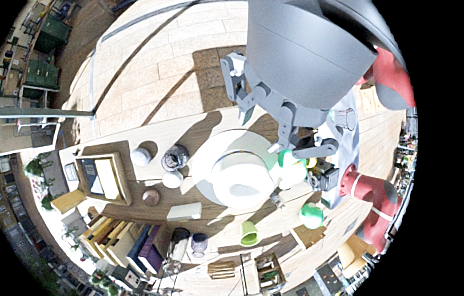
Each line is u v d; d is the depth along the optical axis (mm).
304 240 494
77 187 529
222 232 457
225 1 990
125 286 596
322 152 71
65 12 819
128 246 378
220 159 382
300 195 410
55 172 1257
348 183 329
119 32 1148
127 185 469
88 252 1219
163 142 438
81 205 546
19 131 679
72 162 511
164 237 416
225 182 304
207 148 424
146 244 346
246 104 123
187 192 450
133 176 466
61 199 376
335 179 253
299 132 389
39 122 1030
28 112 388
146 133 441
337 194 383
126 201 435
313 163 320
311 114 65
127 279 662
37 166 906
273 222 433
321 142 72
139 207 481
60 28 881
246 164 298
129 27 1131
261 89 86
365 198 196
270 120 397
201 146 424
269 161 408
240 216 442
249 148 411
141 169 458
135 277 776
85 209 545
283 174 350
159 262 334
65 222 1160
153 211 476
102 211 520
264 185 314
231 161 326
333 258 1167
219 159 379
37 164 921
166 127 432
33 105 987
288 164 321
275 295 620
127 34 1136
